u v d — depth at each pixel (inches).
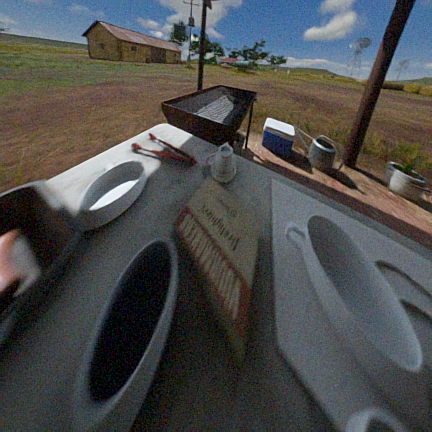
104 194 10.54
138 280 6.58
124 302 6.10
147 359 4.53
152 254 6.87
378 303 7.21
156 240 6.69
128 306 6.14
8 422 5.02
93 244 8.10
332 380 5.64
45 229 8.26
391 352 6.25
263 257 8.15
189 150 16.67
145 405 5.06
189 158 14.98
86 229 8.49
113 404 4.04
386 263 8.66
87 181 11.65
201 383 5.32
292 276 7.57
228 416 5.03
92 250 7.88
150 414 4.98
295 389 5.45
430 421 5.58
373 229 10.47
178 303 6.52
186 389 5.24
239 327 5.60
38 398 5.19
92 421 3.93
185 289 6.86
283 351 5.86
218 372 5.47
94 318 6.18
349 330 6.01
